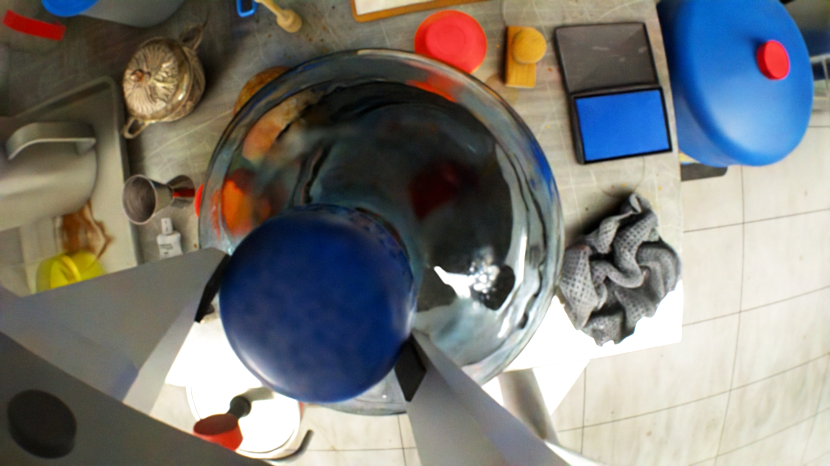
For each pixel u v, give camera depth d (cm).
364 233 12.7
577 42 45.1
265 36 48.3
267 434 107.0
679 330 48.7
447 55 41.0
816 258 123.7
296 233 12.3
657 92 43.9
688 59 68.4
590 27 44.6
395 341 12.6
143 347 6.2
